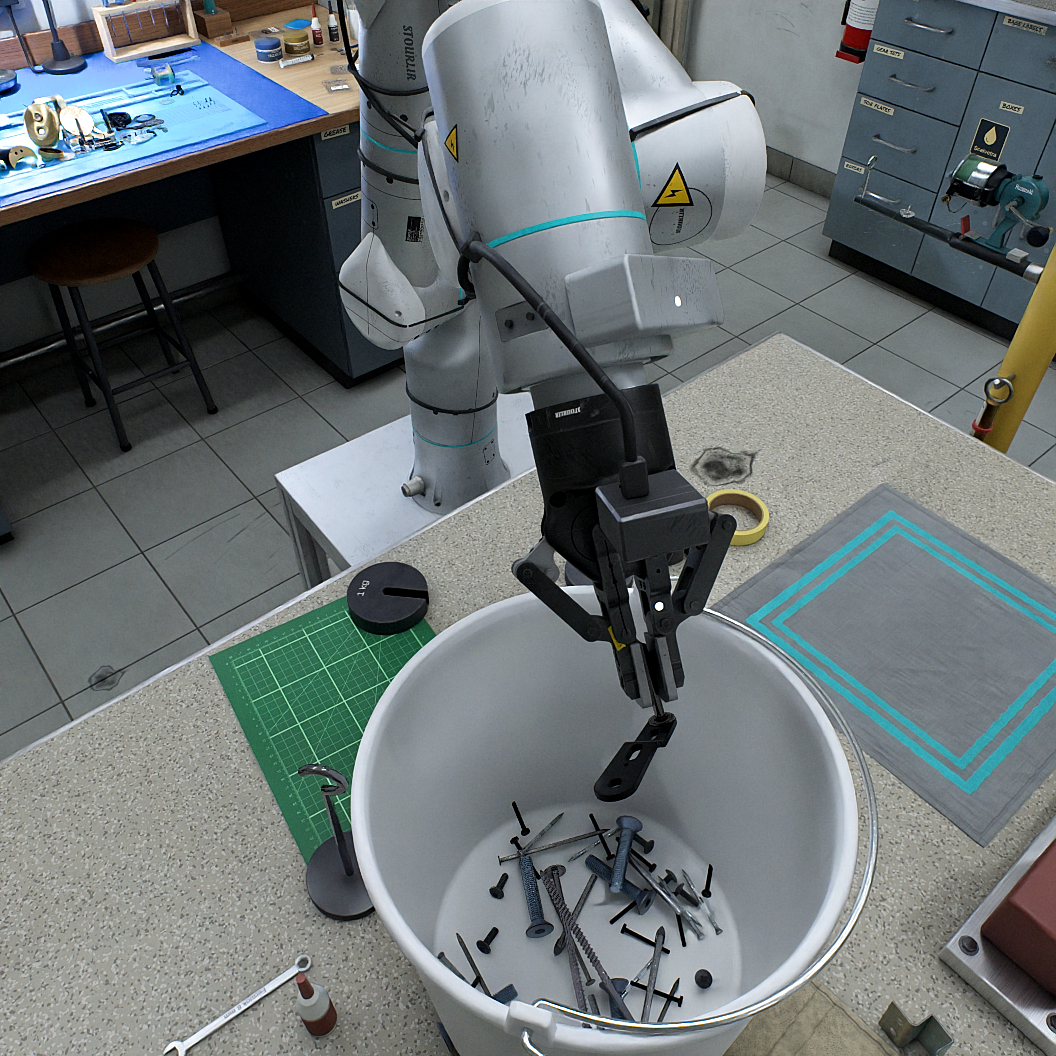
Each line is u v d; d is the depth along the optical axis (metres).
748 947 0.728
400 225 0.986
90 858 0.817
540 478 0.493
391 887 0.599
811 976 0.472
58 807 0.852
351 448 1.457
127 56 2.256
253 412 2.558
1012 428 1.396
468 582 1.050
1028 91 2.390
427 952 0.486
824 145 3.409
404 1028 0.719
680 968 0.744
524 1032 0.450
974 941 0.741
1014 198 1.222
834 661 0.970
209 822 0.841
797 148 3.504
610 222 0.448
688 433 1.242
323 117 2.019
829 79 3.272
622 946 0.757
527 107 0.437
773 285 3.047
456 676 0.670
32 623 2.023
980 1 2.358
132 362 2.729
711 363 2.729
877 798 0.859
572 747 0.791
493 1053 0.561
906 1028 0.691
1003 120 2.471
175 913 0.782
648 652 0.520
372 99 0.886
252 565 2.147
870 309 2.943
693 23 3.611
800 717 0.607
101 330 2.599
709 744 0.722
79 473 2.376
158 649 1.974
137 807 0.852
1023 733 0.909
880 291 3.021
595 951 0.754
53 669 1.935
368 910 0.775
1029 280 1.274
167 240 2.723
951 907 0.787
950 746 0.898
